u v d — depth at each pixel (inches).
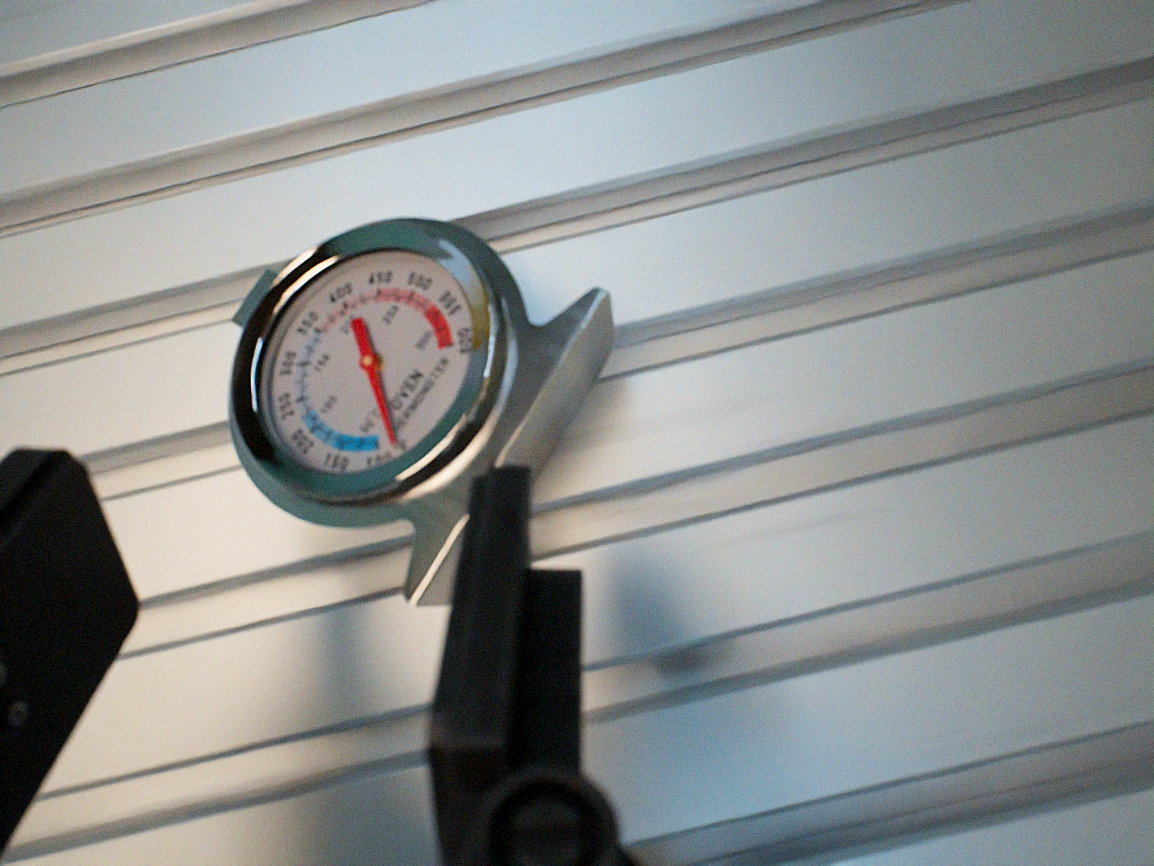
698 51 7.30
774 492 6.61
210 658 6.15
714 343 6.89
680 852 6.13
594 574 6.11
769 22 7.13
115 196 7.39
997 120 7.14
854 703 5.82
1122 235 6.87
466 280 5.46
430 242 5.64
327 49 7.14
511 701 3.04
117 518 6.41
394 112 7.14
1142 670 5.75
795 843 6.00
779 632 6.40
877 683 5.84
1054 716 5.72
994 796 5.99
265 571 6.28
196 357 6.64
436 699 2.86
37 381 6.68
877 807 6.11
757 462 6.48
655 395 6.35
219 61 7.18
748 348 6.38
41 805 6.47
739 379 6.33
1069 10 6.79
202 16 7.28
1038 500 6.02
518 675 3.27
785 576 6.02
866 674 5.85
